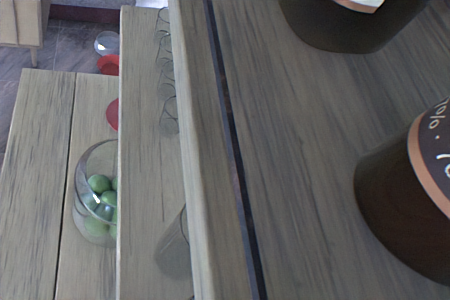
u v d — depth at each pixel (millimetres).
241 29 275
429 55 269
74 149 914
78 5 2332
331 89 248
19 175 870
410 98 246
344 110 238
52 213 824
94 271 762
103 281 752
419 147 166
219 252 186
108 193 793
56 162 893
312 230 195
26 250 779
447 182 152
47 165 887
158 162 564
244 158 216
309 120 233
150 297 461
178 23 279
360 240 193
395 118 237
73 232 803
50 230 804
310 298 177
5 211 822
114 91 1017
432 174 158
